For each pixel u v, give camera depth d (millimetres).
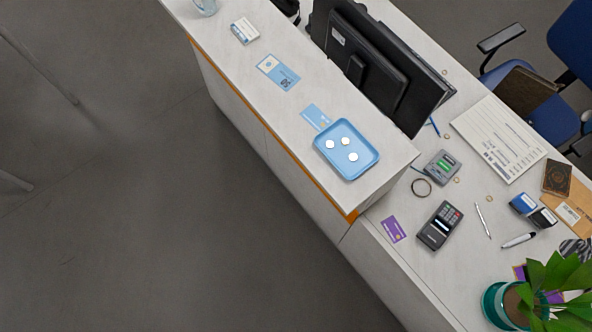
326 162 1085
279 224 2080
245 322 1906
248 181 2162
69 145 2220
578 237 1336
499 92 1752
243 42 1214
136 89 2357
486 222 1349
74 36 2486
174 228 2063
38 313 1904
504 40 1704
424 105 1147
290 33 1239
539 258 1308
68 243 2026
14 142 2221
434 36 2535
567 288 1011
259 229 2069
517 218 1356
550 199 1378
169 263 1999
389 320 1921
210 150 2224
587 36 1598
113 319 1900
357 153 1095
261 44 1222
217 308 1926
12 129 2249
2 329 1876
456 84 1545
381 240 1321
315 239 2055
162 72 2402
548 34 1762
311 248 2038
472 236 1331
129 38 2488
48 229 2050
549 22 2592
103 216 2079
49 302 1923
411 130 1289
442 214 1319
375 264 1538
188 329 1890
